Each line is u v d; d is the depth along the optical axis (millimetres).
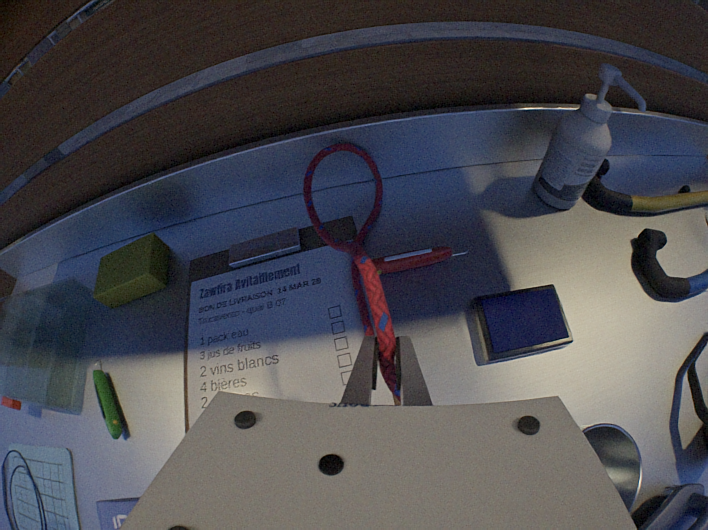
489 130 321
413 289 296
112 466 229
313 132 309
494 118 306
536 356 242
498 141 337
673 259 254
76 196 344
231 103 291
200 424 69
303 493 51
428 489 50
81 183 327
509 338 240
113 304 331
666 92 263
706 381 171
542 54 257
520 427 61
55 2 123
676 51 195
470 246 312
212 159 316
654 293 241
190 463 56
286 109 310
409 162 360
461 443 61
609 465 137
